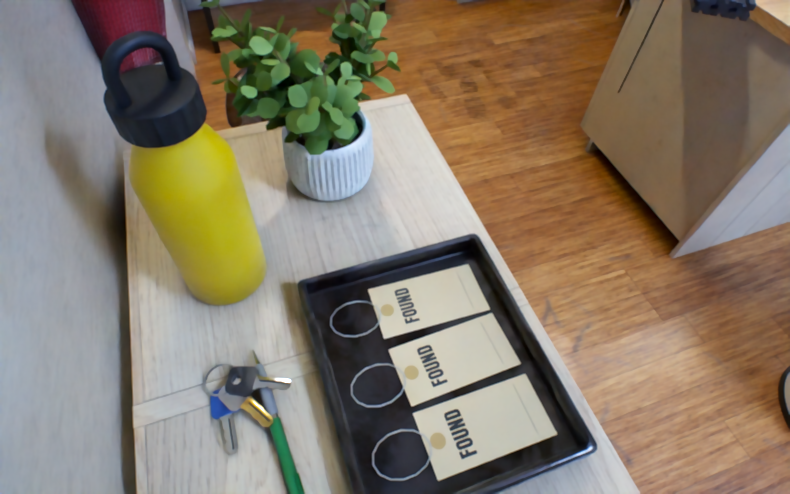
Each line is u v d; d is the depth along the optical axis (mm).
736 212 1502
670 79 1483
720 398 1361
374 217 489
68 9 528
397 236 475
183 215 325
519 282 1572
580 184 1842
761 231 1730
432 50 2349
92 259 413
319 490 340
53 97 419
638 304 1536
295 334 410
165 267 446
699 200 1491
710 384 1385
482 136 1988
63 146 413
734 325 1501
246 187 508
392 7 2579
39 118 379
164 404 372
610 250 1660
